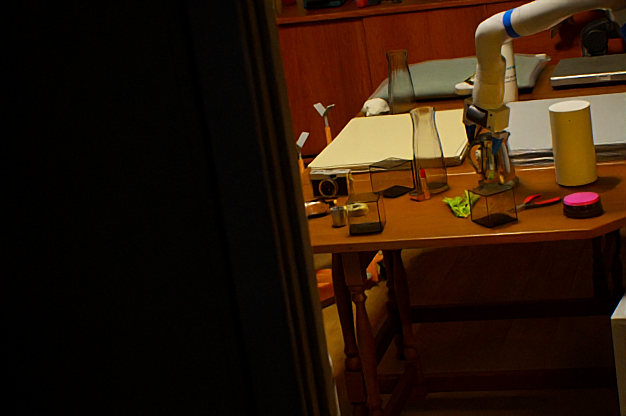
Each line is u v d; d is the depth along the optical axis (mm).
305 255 2110
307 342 2134
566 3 3604
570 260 5611
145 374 2195
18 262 2193
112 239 2143
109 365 2205
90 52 2067
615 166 3959
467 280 5572
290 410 2134
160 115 2068
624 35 3578
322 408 2170
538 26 3680
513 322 5129
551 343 4917
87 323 2194
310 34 6484
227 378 2163
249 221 2064
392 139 4431
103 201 2129
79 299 2185
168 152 2082
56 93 2098
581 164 3821
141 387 2203
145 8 2028
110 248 2148
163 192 2101
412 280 5657
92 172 2120
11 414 2273
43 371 2237
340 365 5001
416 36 6347
